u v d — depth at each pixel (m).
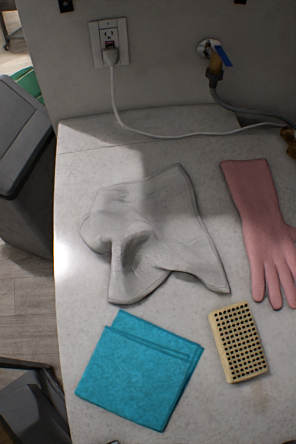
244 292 0.489
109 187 0.538
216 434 0.379
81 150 0.631
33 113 1.056
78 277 0.504
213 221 0.550
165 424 0.391
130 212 0.530
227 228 0.544
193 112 0.681
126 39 0.510
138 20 0.479
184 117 0.673
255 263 0.499
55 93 0.606
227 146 0.632
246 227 0.530
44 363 1.167
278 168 0.606
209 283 0.483
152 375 0.422
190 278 0.502
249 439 0.370
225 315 0.445
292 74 0.622
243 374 0.400
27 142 0.940
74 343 0.453
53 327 1.316
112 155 0.622
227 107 0.648
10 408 0.914
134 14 0.466
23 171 0.933
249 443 0.366
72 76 0.575
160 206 0.546
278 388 0.409
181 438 0.378
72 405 0.404
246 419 0.388
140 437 0.380
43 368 1.106
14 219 1.089
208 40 0.531
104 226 0.505
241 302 0.459
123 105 0.673
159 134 0.648
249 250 0.511
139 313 0.476
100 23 0.468
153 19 0.481
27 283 1.414
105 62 0.523
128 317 0.470
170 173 0.590
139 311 0.478
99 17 0.461
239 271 0.506
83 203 0.570
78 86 0.602
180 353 0.440
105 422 0.392
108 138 0.644
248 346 0.420
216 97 0.614
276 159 0.618
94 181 0.593
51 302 1.372
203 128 0.656
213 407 0.402
